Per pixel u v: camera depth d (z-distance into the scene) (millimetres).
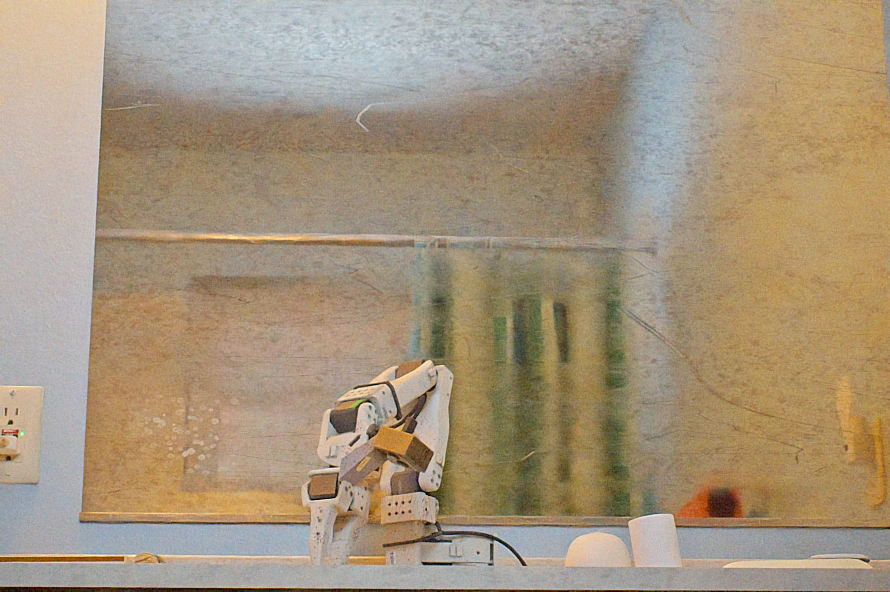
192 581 1683
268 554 2256
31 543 2239
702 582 1717
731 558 2297
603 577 1712
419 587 1697
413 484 2021
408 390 2016
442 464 2031
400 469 2058
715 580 1719
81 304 2323
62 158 2373
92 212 2357
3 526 2242
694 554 2295
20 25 2418
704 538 2301
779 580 1723
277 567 1692
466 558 2030
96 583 1676
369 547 2267
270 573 1690
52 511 2251
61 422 2281
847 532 2316
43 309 2318
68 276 2332
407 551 2000
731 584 1719
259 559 2235
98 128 2388
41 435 2275
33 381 2292
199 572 1686
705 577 1719
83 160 2375
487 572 1705
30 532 2242
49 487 2259
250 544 2258
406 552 2000
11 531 2241
